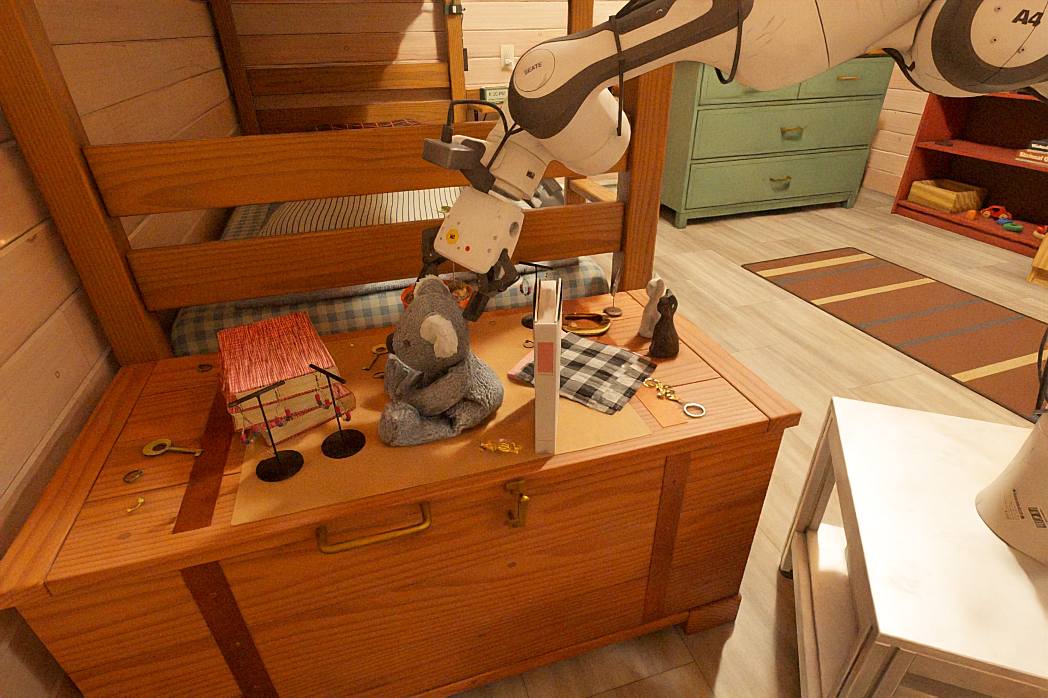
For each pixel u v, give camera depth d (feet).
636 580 2.982
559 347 2.246
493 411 2.671
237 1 7.920
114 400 2.807
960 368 5.925
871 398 5.505
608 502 2.601
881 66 9.679
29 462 2.467
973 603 2.014
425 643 2.713
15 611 2.220
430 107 9.139
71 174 2.750
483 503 2.365
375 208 4.440
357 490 2.230
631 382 2.841
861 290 7.671
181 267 3.165
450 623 2.695
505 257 2.379
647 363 3.001
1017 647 1.871
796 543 3.436
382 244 3.438
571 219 3.729
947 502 2.436
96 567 1.932
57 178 2.741
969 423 2.908
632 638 3.395
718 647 3.337
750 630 3.427
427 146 2.046
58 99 2.634
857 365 6.034
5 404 2.363
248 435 2.549
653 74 3.352
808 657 2.817
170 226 4.756
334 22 8.374
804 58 1.795
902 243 9.291
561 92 1.878
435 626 2.672
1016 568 2.139
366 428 2.574
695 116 9.140
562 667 3.248
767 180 10.132
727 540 3.051
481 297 2.401
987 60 1.493
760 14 1.727
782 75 1.860
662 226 10.271
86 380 3.044
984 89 1.572
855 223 10.242
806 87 9.454
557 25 9.293
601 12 9.394
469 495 2.266
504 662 2.993
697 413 2.639
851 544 2.394
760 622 3.472
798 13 1.718
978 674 1.875
